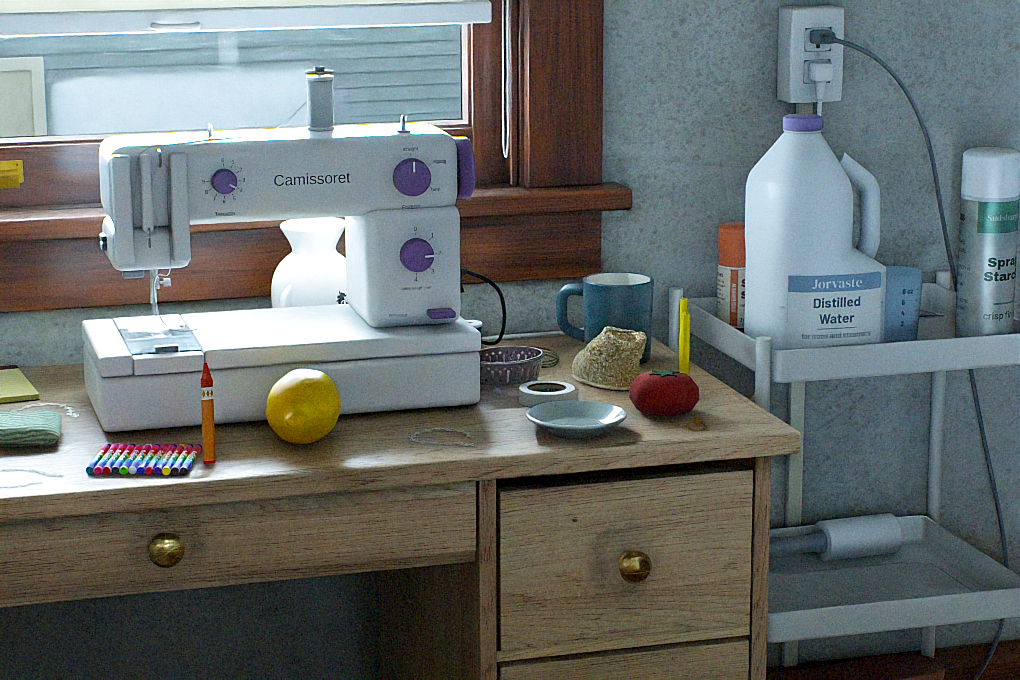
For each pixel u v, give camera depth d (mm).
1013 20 2891
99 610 2728
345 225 2469
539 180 2743
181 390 2315
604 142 2775
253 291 2676
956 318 2658
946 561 2891
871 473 2978
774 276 2562
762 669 2402
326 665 2825
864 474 2976
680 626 2361
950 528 3029
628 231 2809
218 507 2196
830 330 2565
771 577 2799
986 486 3030
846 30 2831
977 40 2884
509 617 2305
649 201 2808
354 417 2380
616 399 2448
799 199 2526
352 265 2448
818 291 2552
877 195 2610
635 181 2797
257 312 2485
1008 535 3056
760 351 2527
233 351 2321
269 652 2800
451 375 2392
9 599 2174
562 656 2344
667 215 2819
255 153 2325
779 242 2546
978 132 2912
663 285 2838
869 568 2856
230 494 2165
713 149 2817
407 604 2616
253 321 2441
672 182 2811
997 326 2631
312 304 2534
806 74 2784
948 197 2921
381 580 2746
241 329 2404
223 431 2328
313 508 2223
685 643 2379
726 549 2356
